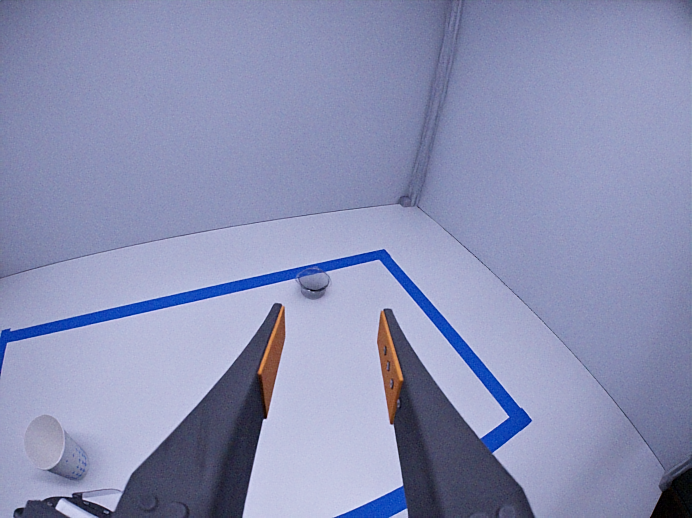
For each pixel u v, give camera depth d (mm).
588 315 565
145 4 393
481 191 803
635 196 422
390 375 101
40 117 404
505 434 451
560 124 540
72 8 301
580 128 499
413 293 714
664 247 379
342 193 933
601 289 529
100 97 468
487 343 617
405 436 78
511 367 570
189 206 737
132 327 524
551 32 467
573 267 590
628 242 455
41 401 341
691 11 137
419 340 608
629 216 444
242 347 541
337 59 668
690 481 696
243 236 803
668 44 235
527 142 634
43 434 261
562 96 511
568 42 442
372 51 687
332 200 933
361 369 541
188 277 658
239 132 685
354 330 610
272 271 713
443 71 771
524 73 576
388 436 444
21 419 294
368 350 575
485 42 638
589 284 556
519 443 436
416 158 972
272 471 377
